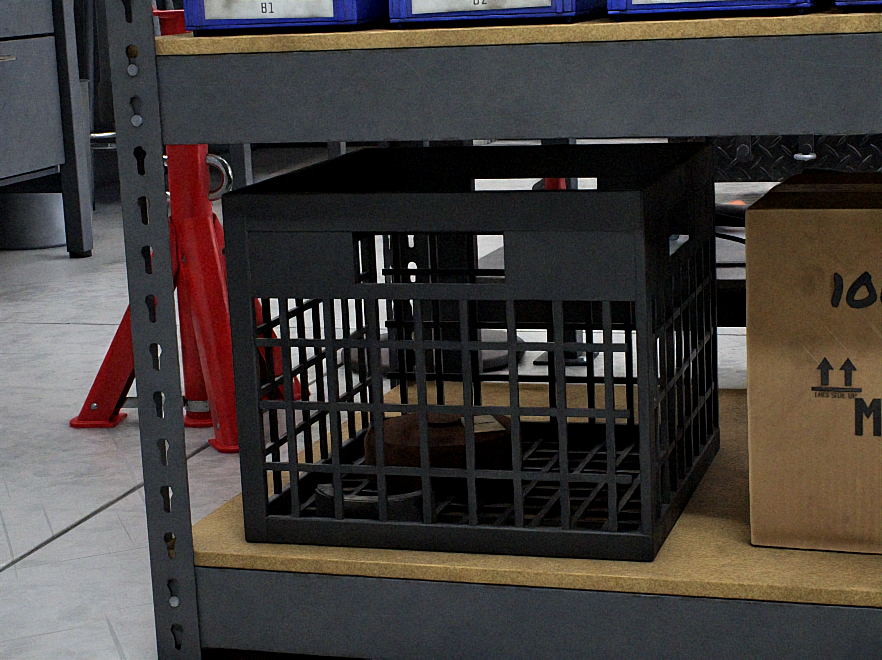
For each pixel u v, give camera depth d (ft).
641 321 4.465
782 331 4.519
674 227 5.474
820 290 4.468
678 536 4.771
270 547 4.842
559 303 4.520
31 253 12.551
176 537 4.832
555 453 5.563
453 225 4.554
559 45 4.273
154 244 4.685
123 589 5.586
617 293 4.471
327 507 4.931
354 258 4.658
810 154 11.748
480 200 4.521
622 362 8.350
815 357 4.504
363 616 4.718
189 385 7.538
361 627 4.726
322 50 4.462
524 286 4.536
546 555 4.653
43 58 11.824
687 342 5.074
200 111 4.583
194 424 7.522
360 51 4.424
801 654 4.381
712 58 4.172
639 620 4.490
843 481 4.540
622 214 4.425
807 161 11.809
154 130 4.623
